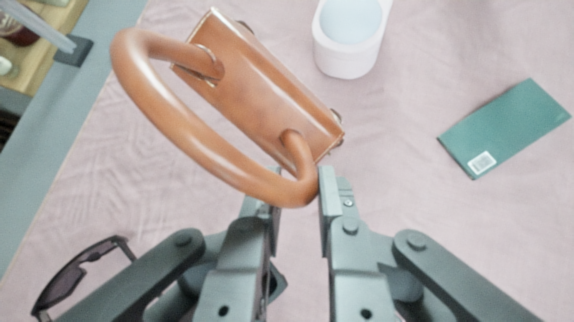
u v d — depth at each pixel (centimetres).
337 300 5.5
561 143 34.5
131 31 9.0
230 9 47.7
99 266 39.1
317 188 11.4
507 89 37.3
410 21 42.0
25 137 47.1
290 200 9.0
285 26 45.1
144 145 43.2
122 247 34.9
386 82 40.0
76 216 41.7
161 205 40.1
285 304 34.3
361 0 32.1
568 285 30.7
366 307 5.4
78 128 46.0
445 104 37.9
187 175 40.8
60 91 48.6
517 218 33.1
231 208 38.5
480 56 39.0
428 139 37.0
